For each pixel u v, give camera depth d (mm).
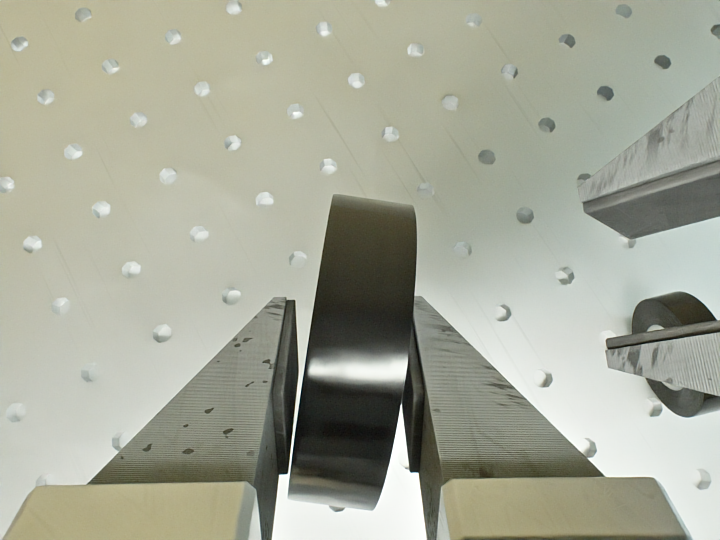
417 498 388
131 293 420
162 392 404
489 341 412
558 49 466
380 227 129
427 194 450
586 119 452
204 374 113
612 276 423
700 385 88
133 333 414
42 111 453
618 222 111
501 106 454
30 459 394
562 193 438
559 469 93
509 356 410
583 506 82
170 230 431
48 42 467
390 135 462
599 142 447
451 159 444
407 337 116
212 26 471
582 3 475
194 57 464
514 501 82
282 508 387
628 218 109
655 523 80
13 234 430
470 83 459
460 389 109
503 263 425
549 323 415
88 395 404
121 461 94
